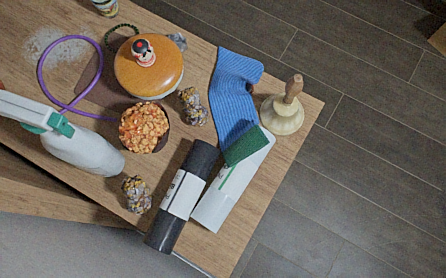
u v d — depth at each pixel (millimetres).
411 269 1472
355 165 1583
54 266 488
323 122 1635
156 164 658
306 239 1509
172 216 584
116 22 734
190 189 596
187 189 595
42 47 723
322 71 1698
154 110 595
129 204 603
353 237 1507
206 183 648
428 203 1536
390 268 1474
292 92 546
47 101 694
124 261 770
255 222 629
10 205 511
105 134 675
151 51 585
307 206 1542
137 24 732
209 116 680
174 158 661
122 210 639
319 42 1736
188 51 715
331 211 1535
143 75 614
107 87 695
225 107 678
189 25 1773
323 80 1686
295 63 1711
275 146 663
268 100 673
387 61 1704
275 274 1477
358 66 1701
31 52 720
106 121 681
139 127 570
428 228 1511
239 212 634
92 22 735
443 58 1703
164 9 1798
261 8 1789
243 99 680
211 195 594
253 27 1764
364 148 1601
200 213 586
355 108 1649
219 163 657
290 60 1715
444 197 1541
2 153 698
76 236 733
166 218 583
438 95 1657
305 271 1478
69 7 745
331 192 1556
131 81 615
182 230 628
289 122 646
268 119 658
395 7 1775
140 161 660
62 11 743
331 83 1682
